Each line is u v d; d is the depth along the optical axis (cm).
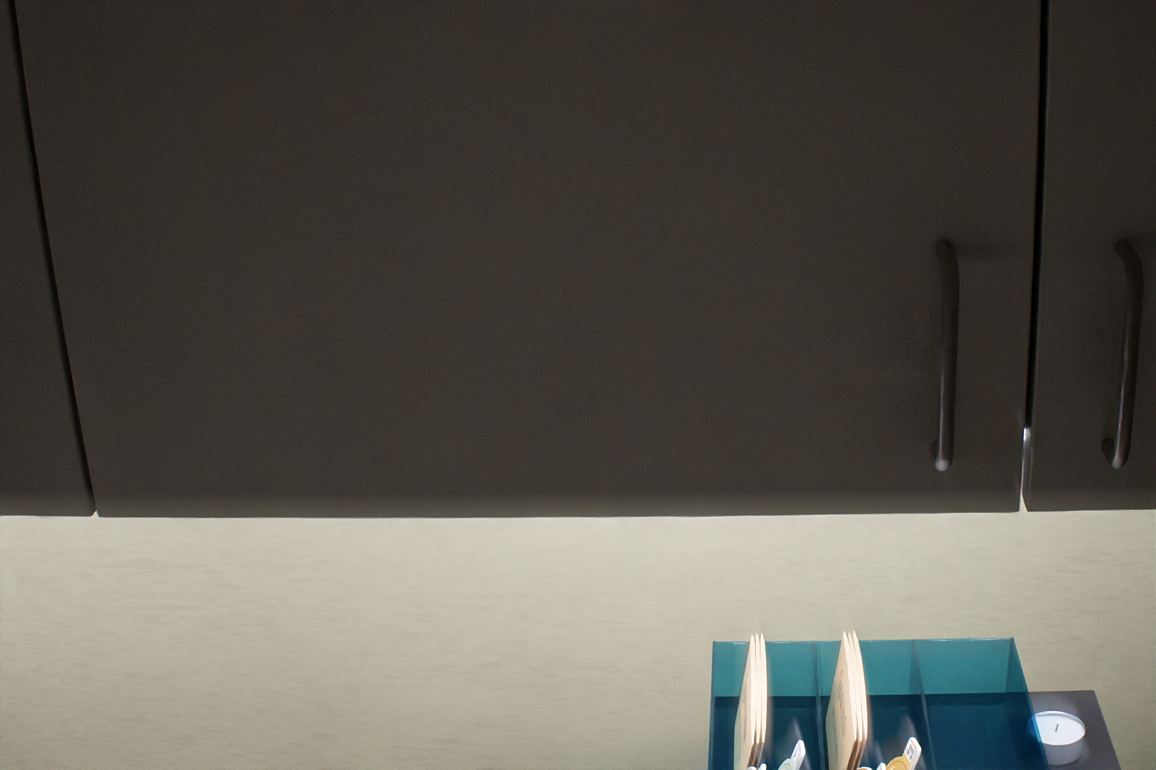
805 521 113.7
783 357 76.5
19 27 73.1
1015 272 73.9
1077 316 74.4
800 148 72.5
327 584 118.9
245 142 74.5
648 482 79.6
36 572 120.9
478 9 71.2
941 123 71.5
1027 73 70.2
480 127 73.4
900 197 73.0
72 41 73.2
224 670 122.8
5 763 128.7
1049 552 113.1
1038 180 73.6
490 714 122.2
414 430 79.6
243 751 125.7
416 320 77.3
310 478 81.1
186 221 76.3
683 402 77.8
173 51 73.0
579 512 80.6
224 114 74.1
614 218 74.5
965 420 77.0
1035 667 116.9
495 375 78.1
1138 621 114.7
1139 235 72.7
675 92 72.0
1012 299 74.4
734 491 79.4
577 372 77.7
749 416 77.8
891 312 75.2
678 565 115.9
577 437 79.0
